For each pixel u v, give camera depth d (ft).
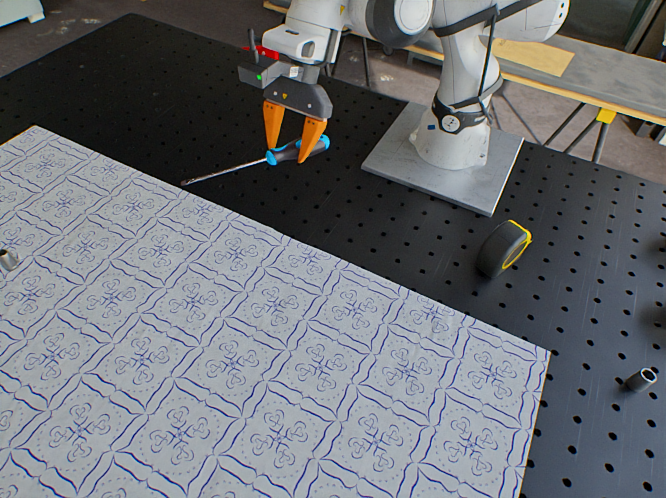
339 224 3.078
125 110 3.775
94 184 3.199
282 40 2.137
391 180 3.389
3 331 2.450
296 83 2.417
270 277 2.765
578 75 5.594
